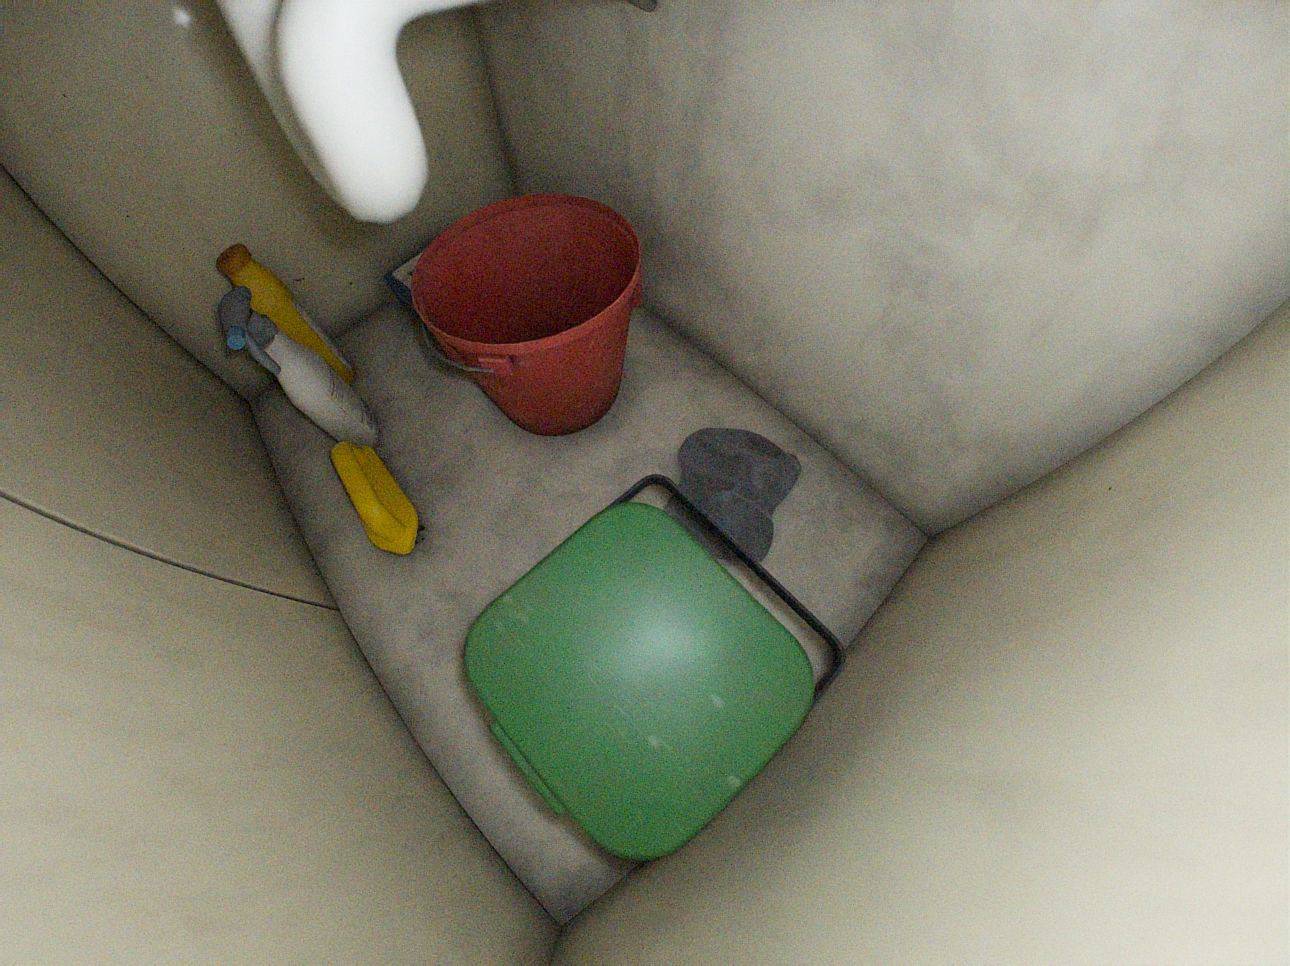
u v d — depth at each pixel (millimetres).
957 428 347
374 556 480
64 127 217
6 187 189
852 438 468
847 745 257
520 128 553
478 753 385
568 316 578
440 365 603
